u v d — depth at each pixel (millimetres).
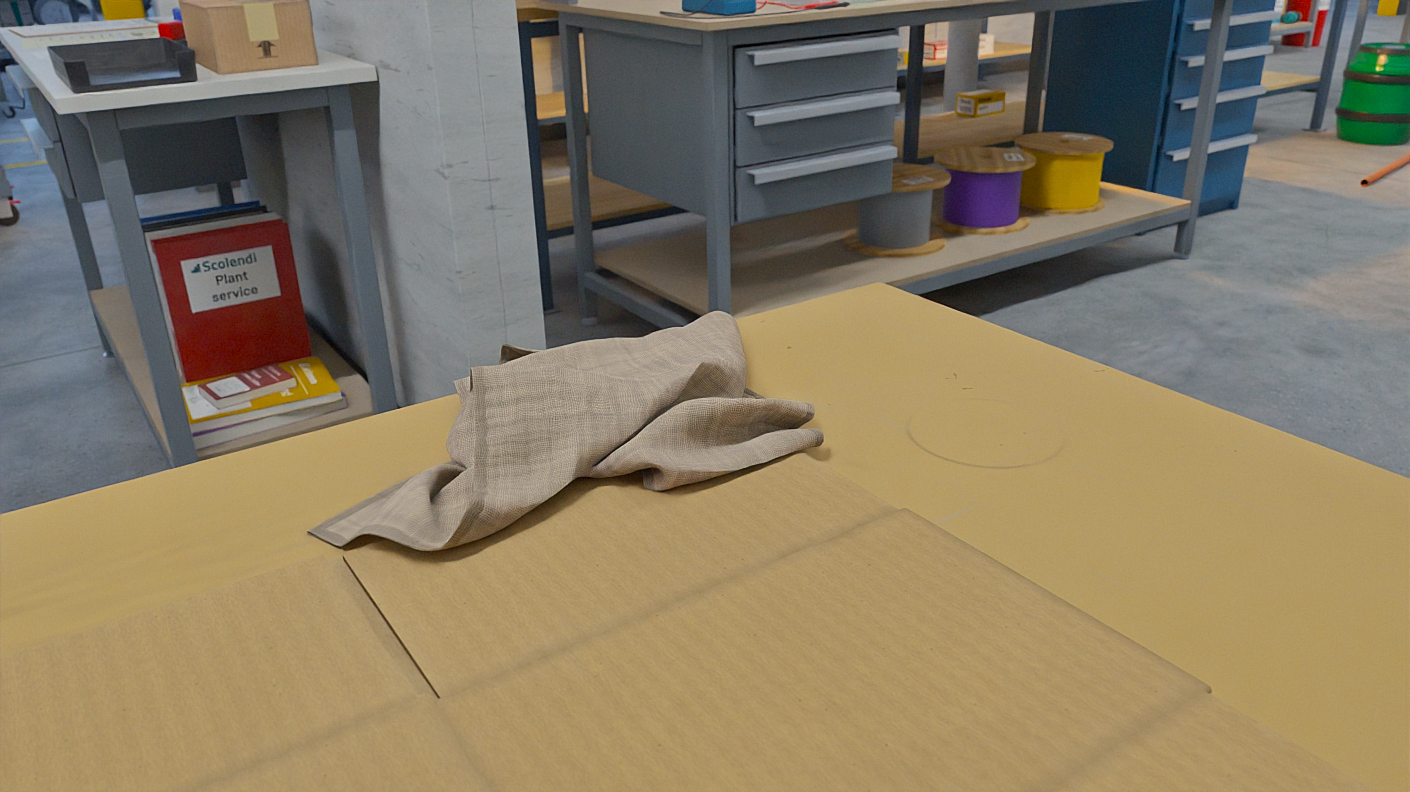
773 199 2532
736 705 331
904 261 3019
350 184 1986
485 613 377
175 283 2269
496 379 481
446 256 1856
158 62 1959
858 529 422
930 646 355
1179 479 466
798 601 379
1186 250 3598
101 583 413
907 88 3850
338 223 2390
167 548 435
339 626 373
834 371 581
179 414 1952
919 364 586
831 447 501
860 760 309
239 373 2228
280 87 1827
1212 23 3321
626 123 2789
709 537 419
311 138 2401
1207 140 3456
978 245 3139
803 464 471
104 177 1761
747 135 2430
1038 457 487
